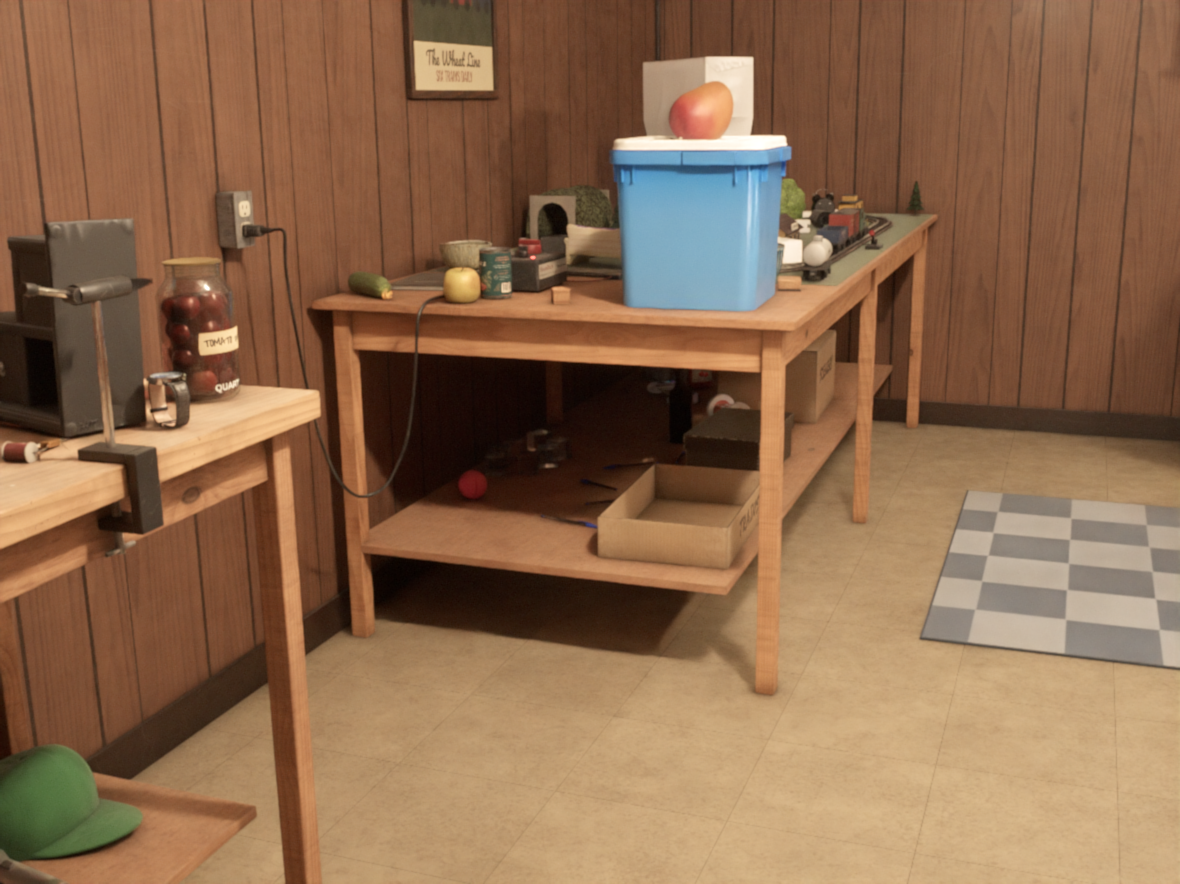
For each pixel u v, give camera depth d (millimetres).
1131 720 2505
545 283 2838
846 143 4695
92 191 2149
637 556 2766
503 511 3120
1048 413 4663
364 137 2947
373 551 2888
